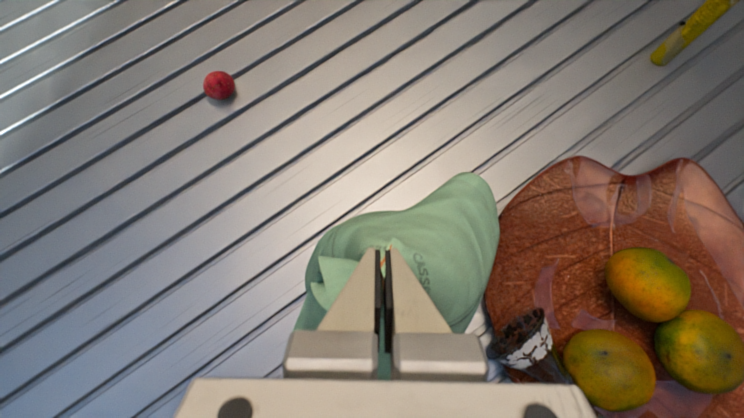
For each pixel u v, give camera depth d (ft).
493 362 1.480
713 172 1.672
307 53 1.841
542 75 1.806
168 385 1.468
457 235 0.683
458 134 1.733
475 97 1.774
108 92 1.793
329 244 0.833
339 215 1.634
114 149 1.745
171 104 1.775
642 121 1.736
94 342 1.547
